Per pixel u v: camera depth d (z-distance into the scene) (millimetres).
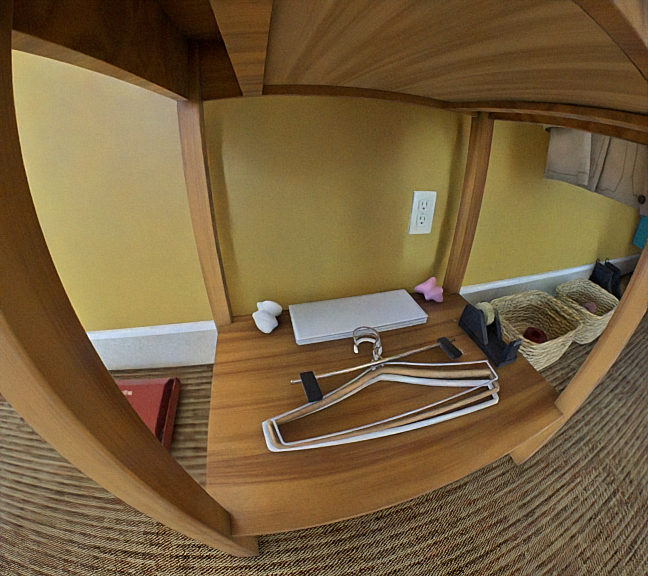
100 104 369
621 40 56
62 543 235
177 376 680
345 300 638
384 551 330
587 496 314
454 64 204
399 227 665
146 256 552
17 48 52
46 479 335
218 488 282
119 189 465
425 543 333
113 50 124
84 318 579
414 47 177
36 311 69
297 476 306
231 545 237
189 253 576
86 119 373
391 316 584
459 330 563
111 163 434
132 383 569
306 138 514
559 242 859
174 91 277
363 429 350
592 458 385
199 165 412
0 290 51
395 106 512
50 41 63
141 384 566
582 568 191
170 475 150
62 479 352
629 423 421
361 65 255
